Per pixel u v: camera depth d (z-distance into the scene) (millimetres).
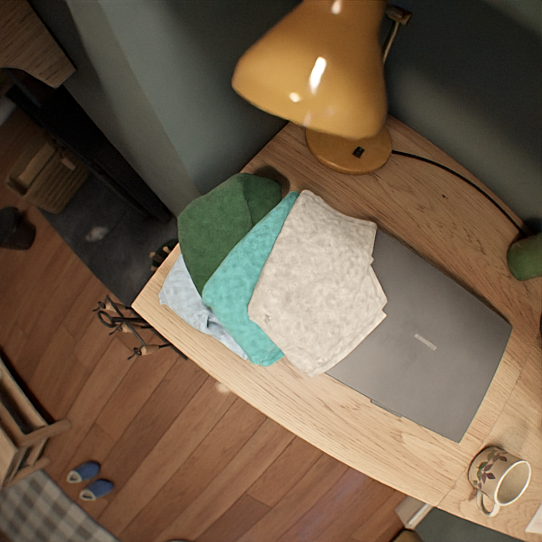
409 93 385
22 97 791
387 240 378
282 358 368
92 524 855
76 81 241
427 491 321
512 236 411
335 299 323
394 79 379
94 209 1186
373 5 101
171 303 344
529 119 261
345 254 335
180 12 139
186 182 360
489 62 239
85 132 605
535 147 287
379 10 105
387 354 347
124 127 303
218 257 324
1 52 117
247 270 308
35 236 1165
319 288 319
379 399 334
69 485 906
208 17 162
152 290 385
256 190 360
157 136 257
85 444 967
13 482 649
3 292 1104
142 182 856
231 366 365
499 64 230
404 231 407
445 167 427
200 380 1053
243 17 189
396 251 375
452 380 338
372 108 142
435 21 240
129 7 107
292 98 133
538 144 279
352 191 419
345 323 337
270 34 129
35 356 1043
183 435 1002
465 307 360
